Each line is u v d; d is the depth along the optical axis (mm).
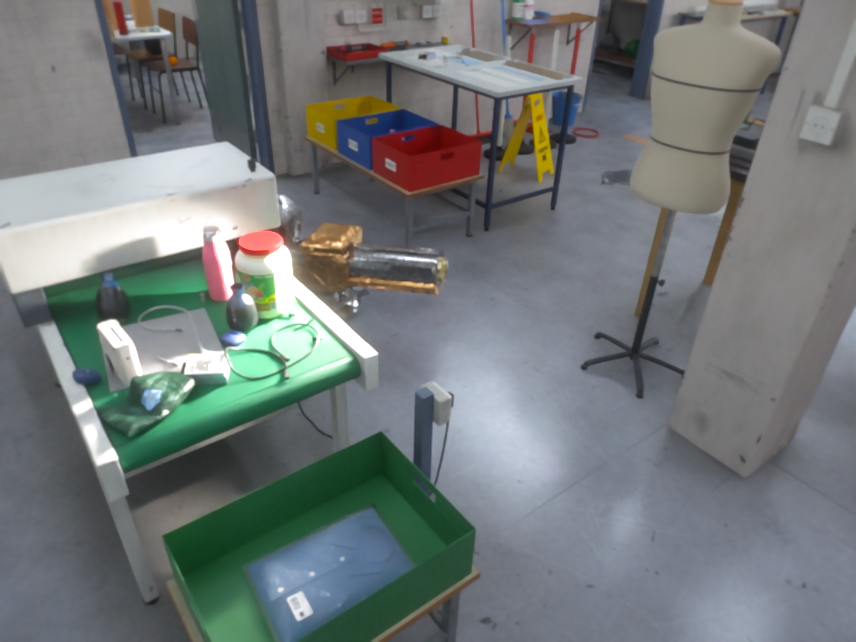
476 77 3752
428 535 1558
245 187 1874
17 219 1600
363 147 3679
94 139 3839
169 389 1472
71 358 1734
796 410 2296
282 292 1759
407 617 1381
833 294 1912
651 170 2337
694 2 6671
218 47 4562
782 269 1952
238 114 4636
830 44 1661
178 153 2040
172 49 7765
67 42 3533
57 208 1662
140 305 1836
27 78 3498
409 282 2862
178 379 1504
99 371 1579
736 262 2066
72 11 3481
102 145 3881
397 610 1341
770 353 2071
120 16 4997
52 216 1621
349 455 1602
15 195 1724
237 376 1579
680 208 2312
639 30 8038
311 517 1593
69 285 1916
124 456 1361
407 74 4958
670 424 2507
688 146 2219
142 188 1792
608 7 8288
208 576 1446
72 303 1834
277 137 4546
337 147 3957
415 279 2849
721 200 2285
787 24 7807
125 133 3928
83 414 1431
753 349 2115
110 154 3932
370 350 1667
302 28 4201
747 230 2002
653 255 3012
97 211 1659
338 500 1640
